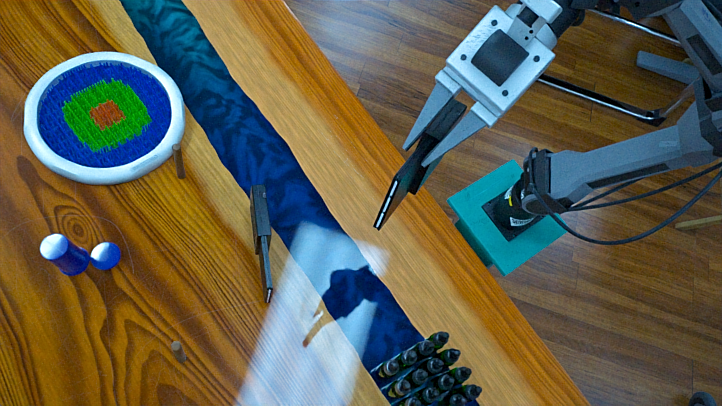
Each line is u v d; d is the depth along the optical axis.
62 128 0.938
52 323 0.838
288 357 0.881
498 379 0.930
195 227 0.936
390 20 2.197
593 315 1.857
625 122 2.215
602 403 1.744
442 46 2.194
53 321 0.839
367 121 1.082
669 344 1.867
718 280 2.003
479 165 2.007
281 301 0.914
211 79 1.054
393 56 2.129
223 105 1.037
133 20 1.073
